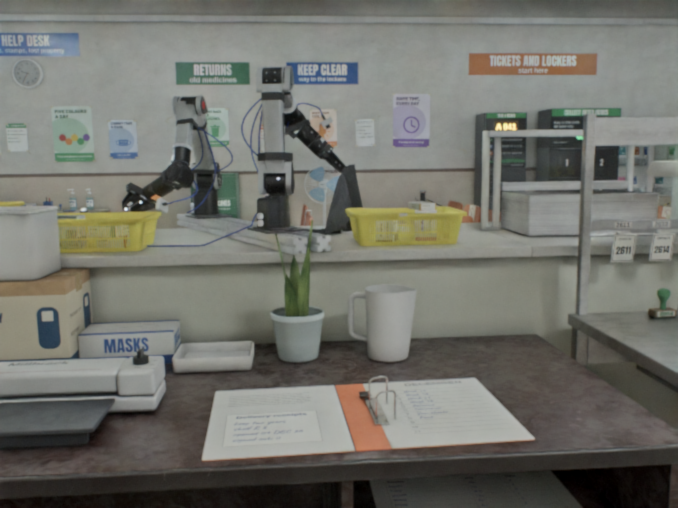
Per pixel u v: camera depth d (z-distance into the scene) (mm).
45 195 7123
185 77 7068
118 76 7009
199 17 6954
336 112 7256
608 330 1551
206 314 1710
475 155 7397
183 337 1713
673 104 7570
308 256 1533
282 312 1631
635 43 7429
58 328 1461
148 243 1797
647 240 1807
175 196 7242
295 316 1557
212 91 7114
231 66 7092
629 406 1259
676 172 1302
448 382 1399
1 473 1015
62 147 7065
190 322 1709
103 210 6988
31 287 1442
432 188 7473
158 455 1071
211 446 1096
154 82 7049
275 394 1338
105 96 7028
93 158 7109
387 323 1535
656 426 1164
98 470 1021
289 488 1751
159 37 6987
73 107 7015
